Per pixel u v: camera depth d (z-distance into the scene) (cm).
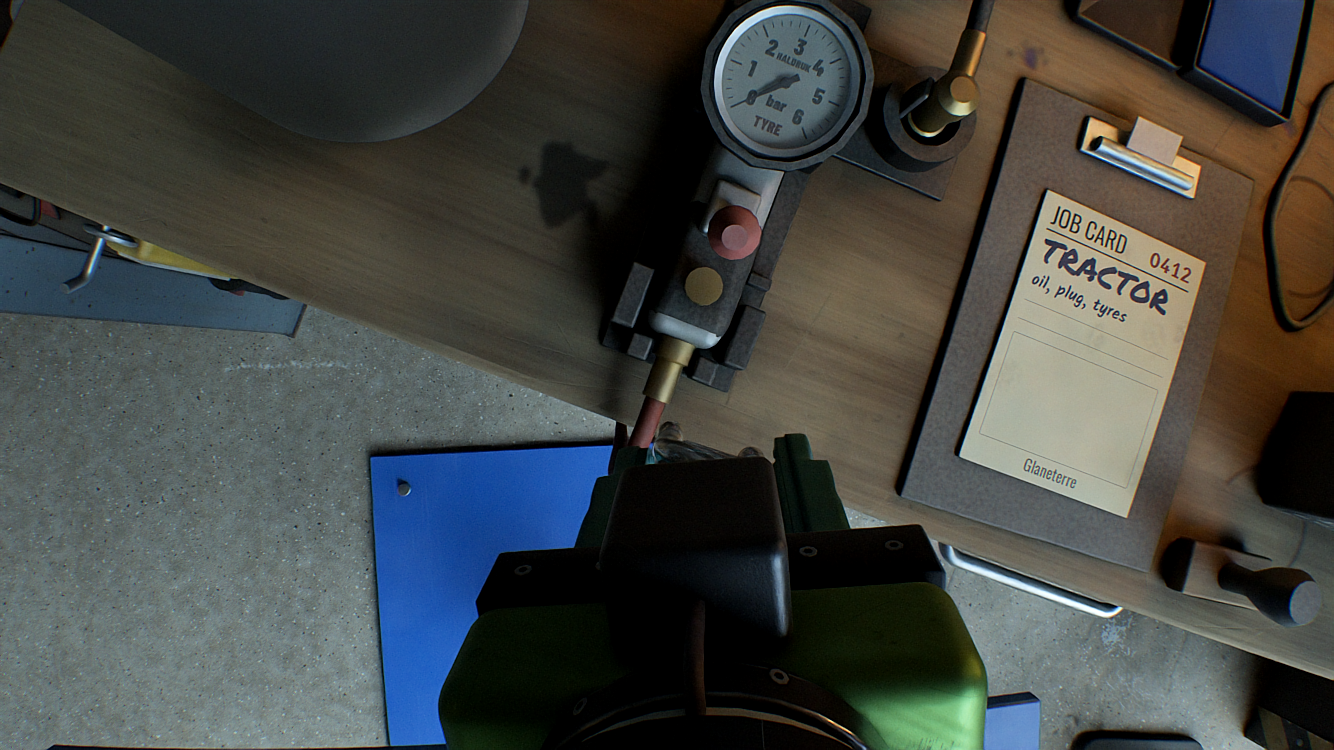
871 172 38.8
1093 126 39.4
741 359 35.4
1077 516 39.6
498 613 14.8
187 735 109.7
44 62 35.1
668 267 34.8
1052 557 39.9
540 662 13.3
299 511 111.4
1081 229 39.4
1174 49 40.3
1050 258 39.2
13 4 78.3
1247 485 41.0
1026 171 39.3
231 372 110.5
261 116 36.2
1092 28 39.6
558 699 12.6
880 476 39.0
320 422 111.7
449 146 37.1
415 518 111.6
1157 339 39.8
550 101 37.5
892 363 39.1
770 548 12.4
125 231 35.7
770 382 38.5
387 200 36.8
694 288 33.6
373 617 112.4
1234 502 41.0
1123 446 39.6
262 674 110.8
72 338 108.1
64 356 108.0
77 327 108.2
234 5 18.6
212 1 18.2
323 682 111.7
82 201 35.4
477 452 112.4
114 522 108.8
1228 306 40.9
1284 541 41.3
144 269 69.3
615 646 13.2
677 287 34.4
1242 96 39.4
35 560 107.5
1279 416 41.2
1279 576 34.7
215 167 36.0
